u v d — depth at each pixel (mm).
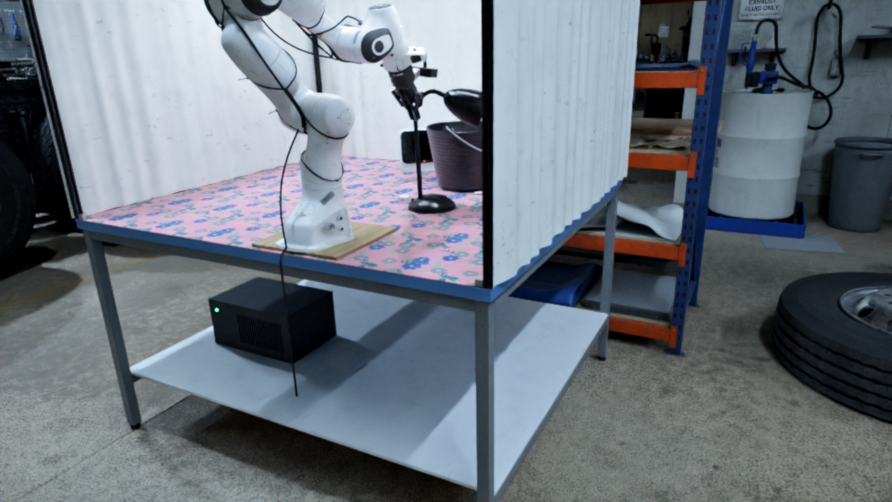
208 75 2384
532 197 1444
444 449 1715
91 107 1996
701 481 1896
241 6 1335
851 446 2041
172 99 2256
